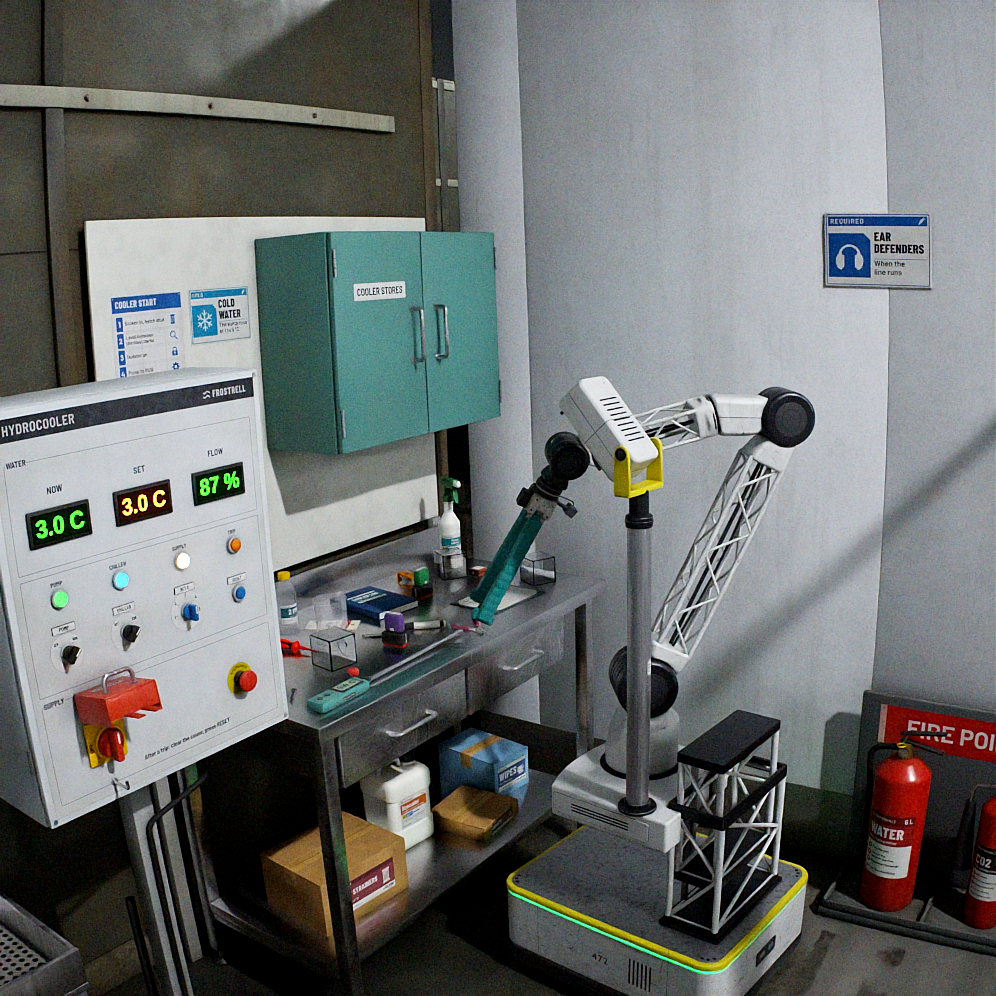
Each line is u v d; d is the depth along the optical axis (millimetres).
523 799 3113
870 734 2819
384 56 2971
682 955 2215
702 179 2833
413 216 3177
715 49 2712
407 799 2811
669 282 2967
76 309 2233
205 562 1755
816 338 2746
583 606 3012
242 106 2528
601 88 2945
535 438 3360
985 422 2519
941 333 2538
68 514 1508
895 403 2654
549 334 3244
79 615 1546
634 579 2133
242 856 2840
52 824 1524
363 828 2662
